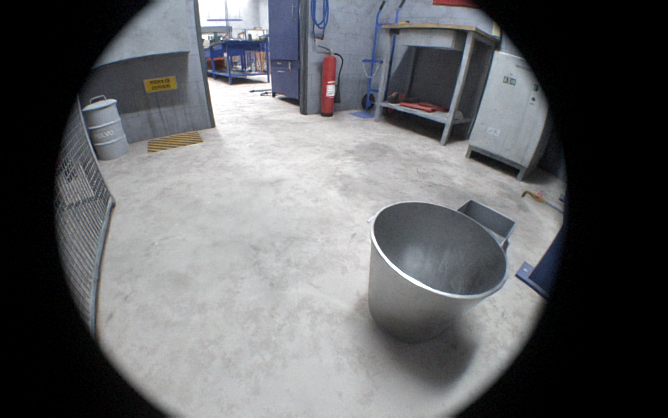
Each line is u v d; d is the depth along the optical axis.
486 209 0.852
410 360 0.478
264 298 0.612
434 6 1.739
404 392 0.422
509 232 0.795
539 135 1.065
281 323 0.554
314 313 0.579
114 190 1.061
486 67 1.542
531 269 0.671
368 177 1.224
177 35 1.314
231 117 2.274
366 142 1.702
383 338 0.524
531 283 0.623
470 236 0.516
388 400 0.411
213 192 1.061
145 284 0.624
